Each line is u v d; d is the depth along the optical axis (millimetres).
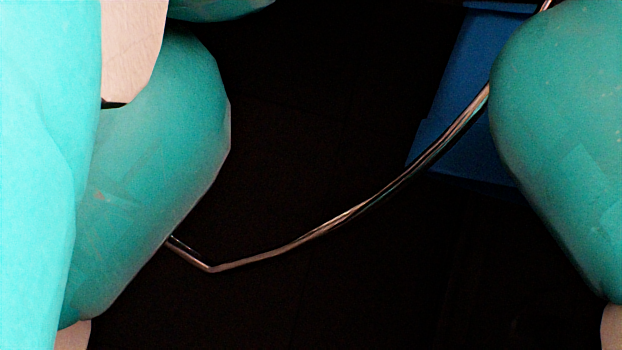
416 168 167
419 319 2243
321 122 2151
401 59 2200
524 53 139
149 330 2063
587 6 138
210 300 2098
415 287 2236
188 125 132
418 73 2213
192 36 136
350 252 2186
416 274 2235
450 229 2238
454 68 266
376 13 2177
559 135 135
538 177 138
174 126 131
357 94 2173
